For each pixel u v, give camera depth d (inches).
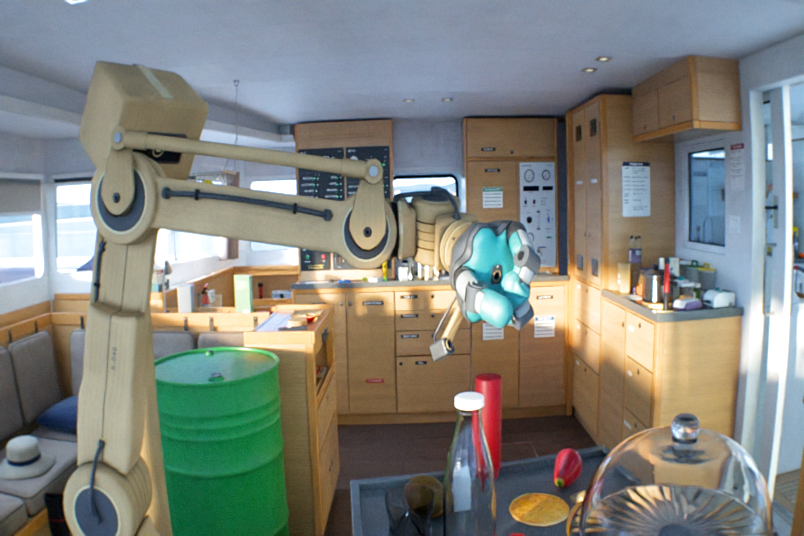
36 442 92.66
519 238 25.29
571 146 172.35
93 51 91.74
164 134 34.11
